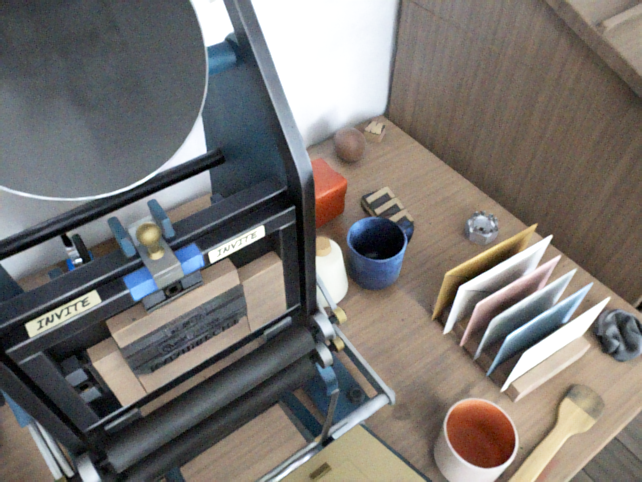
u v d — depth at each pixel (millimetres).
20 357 359
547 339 606
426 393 679
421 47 918
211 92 495
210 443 542
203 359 503
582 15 644
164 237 404
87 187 336
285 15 809
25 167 318
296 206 443
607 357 713
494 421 607
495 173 907
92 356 413
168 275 388
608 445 1381
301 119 975
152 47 343
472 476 559
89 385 424
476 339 695
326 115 1009
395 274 758
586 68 682
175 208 928
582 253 827
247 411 553
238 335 514
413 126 1037
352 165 969
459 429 647
